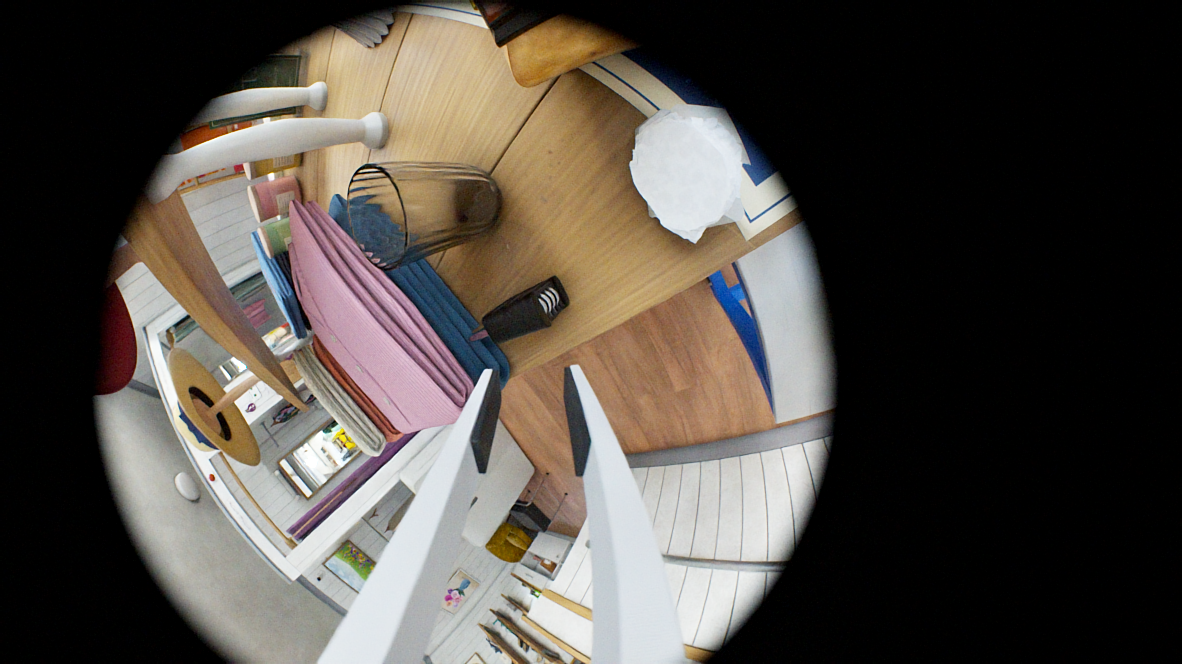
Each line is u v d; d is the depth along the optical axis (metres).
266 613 0.940
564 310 0.173
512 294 0.197
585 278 0.145
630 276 0.122
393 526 2.209
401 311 0.189
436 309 0.226
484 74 0.081
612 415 1.069
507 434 1.832
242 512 1.021
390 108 0.131
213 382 0.462
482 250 0.188
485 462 0.052
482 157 0.130
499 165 0.128
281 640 0.808
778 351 0.117
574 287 0.155
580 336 0.176
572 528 2.232
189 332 1.181
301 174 0.289
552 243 0.145
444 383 0.195
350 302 0.182
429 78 0.097
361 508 1.455
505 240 0.168
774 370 0.127
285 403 1.912
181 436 0.914
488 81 0.084
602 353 0.928
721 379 0.577
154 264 0.068
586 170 0.098
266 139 0.086
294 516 2.026
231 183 0.835
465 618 2.368
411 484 1.383
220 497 0.967
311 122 0.102
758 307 0.121
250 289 1.545
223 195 0.853
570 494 1.809
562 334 0.187
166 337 1.036
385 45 0.079
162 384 0.903
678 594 0.372
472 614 2.385
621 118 0.065
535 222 0.143
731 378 0.543
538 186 0.124
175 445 1.285
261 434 1.927
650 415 0.902
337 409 0.429
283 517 1.956
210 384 0.442
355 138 0.142
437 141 0.138
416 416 0.250
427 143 0.144
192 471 1.357
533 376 1.311
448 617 2.305
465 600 2.485
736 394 0.545
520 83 0.059
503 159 0.124
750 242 0.057
